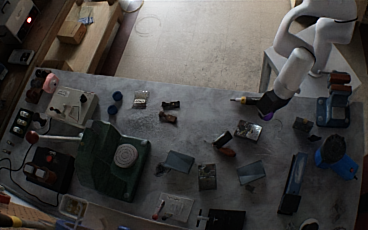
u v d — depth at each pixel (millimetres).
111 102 1268
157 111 1173
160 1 2871
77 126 1223
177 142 1068
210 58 2303
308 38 1205
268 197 825
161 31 2633
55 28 1813
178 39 2519
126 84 1299
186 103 1153
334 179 752
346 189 706
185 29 2560
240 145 977
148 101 1214
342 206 675
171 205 889
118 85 1309
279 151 908
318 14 678
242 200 854
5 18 1596
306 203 752
